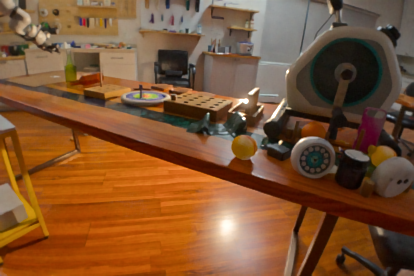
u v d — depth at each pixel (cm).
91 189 159.9
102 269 103.4
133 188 165.7
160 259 112.8
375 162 62.6
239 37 383.8
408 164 45.9
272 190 54.7
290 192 52.8
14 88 122.2
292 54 427.8
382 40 65.7
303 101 83.3
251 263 114.4
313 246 61.3
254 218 146.3
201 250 120.3
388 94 69.8
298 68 80.4
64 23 311.2
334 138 72.8
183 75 373.1
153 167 194.8
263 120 97.4
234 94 363.9
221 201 159.9
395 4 423.0
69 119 82.2
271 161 63.2
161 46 361.0
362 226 142.5
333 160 54.2
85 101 104.6
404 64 479.9
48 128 253.6
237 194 168.7
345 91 73.2
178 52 359.0
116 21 328.5
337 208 48.9
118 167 190.4
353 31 69.0
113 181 171.5
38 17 299.5
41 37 103.6
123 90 118.8
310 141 54.5
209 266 111.3
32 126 255.2
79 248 112.7
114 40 340.7
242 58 342.8
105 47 294.9
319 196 49.9
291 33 410.1
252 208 155.3
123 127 78.1
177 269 108.3
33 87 126.2
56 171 175.8
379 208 45.9
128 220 136.0
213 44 349.8
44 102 99.3
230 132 80.5
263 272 109.6
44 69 283.2
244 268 111.4
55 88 126.1
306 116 88.2
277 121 76.8
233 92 362.1
